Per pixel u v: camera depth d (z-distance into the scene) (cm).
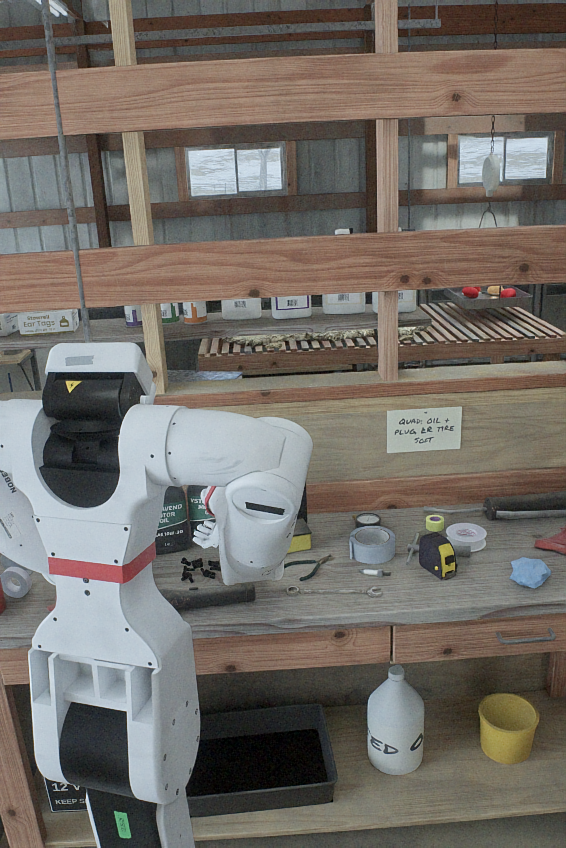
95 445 93.4
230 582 110.5
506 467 199.7
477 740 208.1
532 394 192.7
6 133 163.0
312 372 659.8
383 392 190.0
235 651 161.8
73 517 93.2
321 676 221.2
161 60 614.0
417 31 610.5
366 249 175.4
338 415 192.5
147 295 177.0
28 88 160.0
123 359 93.4
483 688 225.5
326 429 193.8
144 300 177.4
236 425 87.3
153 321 183.1
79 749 99.2
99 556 93.5
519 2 614.4
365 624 156.0
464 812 184.7
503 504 189.1
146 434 88.1
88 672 104.5
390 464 198.0
